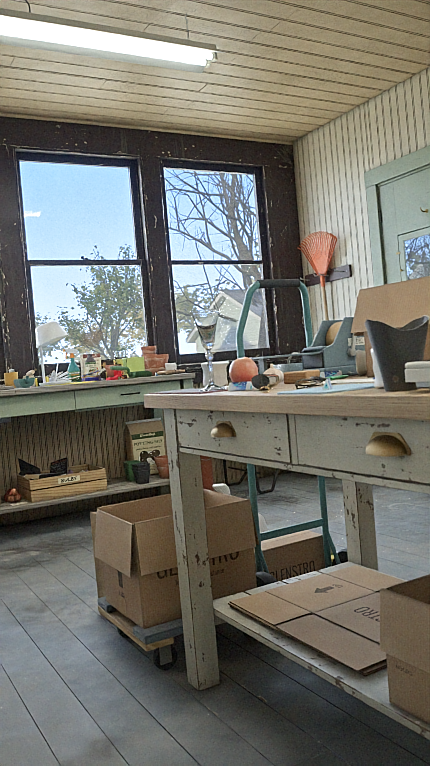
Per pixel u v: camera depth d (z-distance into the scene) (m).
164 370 4.370
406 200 4.367
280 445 1.403
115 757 1.562
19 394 3.673
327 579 1.996
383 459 1.135
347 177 4.835
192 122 4.726
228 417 1.583
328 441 1.262
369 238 4.695
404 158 4.315
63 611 2.579
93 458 4.511
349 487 2.170
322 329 2.086
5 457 4.229
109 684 1.940
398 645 1.239
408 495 4.075
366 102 4.596
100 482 4.021
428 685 1.198
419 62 4.016
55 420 4.390
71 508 4.431
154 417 4.637
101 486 4.023
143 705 1.801
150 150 4.752
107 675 2.000
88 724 1.724
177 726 1.680
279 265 5.281
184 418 1.789
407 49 3.821
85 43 2.991
